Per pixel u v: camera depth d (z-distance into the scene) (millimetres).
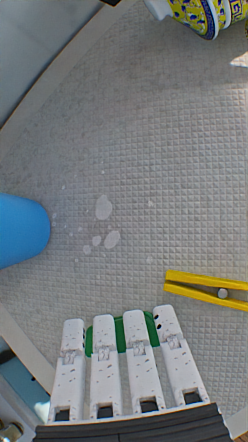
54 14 203
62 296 235
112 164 218
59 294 236
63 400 122
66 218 232
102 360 152
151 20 204
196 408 96
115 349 162
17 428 817
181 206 201
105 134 219
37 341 246
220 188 192
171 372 132
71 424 97
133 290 214
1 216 169
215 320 194
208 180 194
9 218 177
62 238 234
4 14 171
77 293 230
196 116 196
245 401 185
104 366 143
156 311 182
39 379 249
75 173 229
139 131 210
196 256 198
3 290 258
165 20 200
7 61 212
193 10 146
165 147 204
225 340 191
